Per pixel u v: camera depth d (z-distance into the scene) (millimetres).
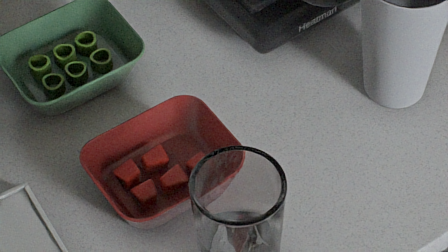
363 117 1146
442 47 1208
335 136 1130
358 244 1054
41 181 1082
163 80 1165
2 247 1017
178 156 1096
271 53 1193
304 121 1140
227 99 1153
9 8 1219
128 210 1055
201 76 1170
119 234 1050
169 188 1059
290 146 1120
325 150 1119
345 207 1078
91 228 1053
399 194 1090
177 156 1096
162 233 1052
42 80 1128
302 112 1147
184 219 1063
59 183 1082
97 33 1188
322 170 1104
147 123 1092
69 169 1092
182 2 1233
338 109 1151
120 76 1135
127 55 1165
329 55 1195
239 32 1175
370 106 1155
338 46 1203
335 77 1176
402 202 1084
